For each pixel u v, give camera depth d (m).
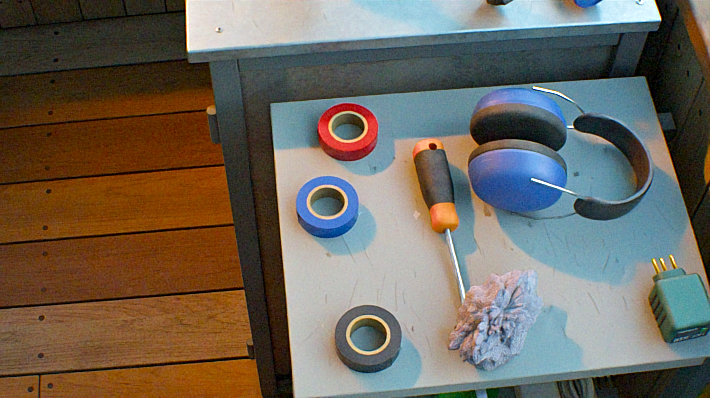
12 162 2.231
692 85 1.207
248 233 1.468
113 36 2.410
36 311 2.049
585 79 1.273
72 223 2.153
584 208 1.081
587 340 1.038
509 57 1.225
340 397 1.013
